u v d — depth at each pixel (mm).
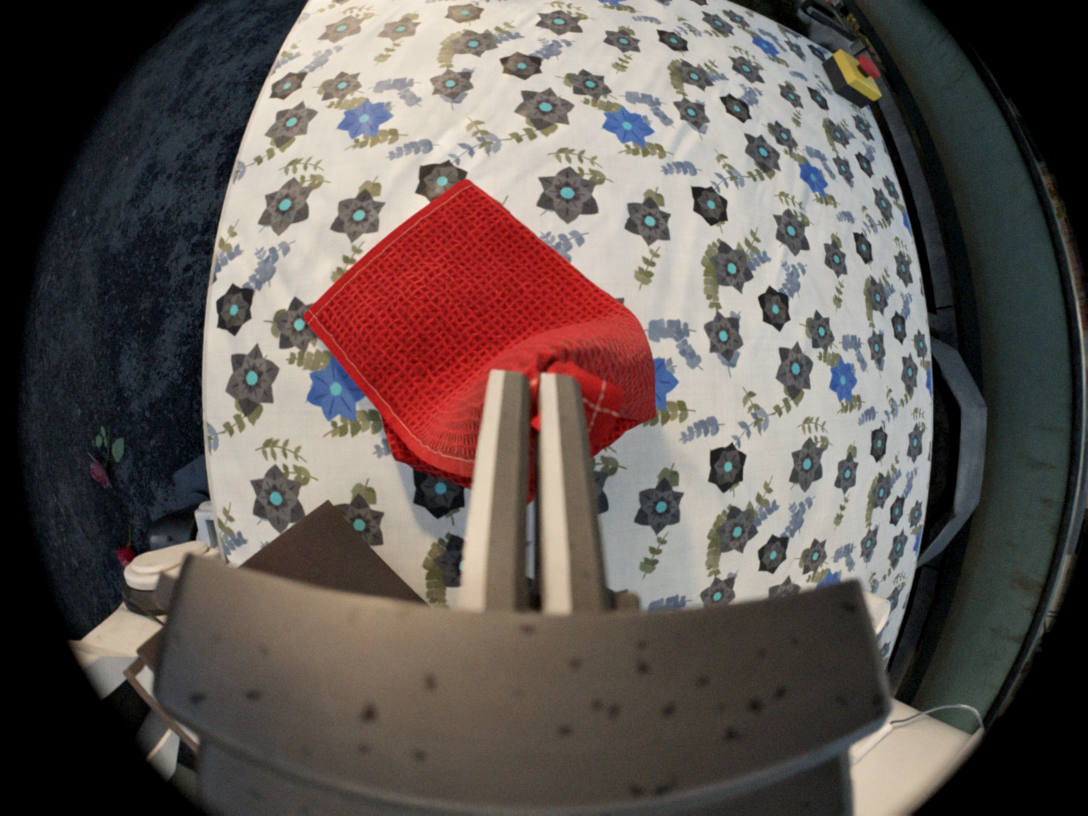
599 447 299
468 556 55
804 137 365
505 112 296
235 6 743
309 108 260
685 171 328
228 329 253
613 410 117
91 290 711
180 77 731
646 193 320
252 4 770
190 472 705
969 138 530
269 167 255
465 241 287
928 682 675
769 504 345
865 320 375
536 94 301
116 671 130
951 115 565
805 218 358
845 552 372
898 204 405
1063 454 360
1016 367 557
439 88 284
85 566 675
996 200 514
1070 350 335
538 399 101
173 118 756
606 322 245
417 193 283
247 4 762
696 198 330
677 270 325
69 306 671
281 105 253
